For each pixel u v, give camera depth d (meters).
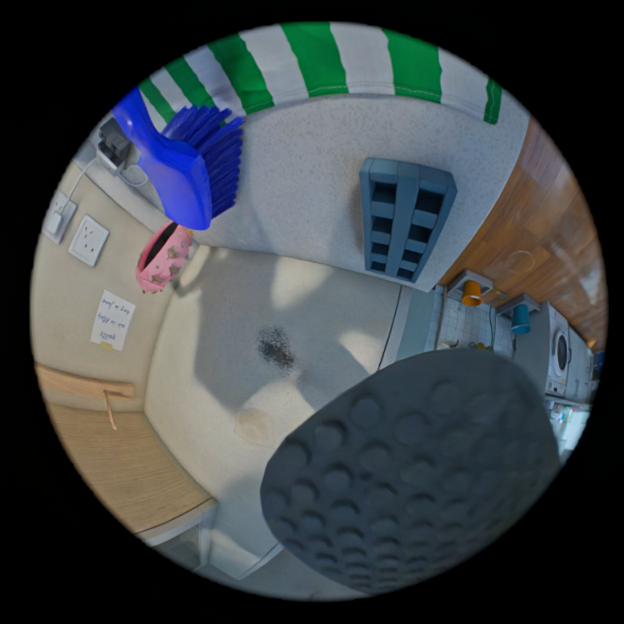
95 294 0.142
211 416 0.236
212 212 0.138
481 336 1.184
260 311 0.274
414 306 1.450
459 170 0.059
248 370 0.247
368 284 0.247
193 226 0.136
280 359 0.241
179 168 0.059
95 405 0.114
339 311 0.244
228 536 0.117
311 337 0.242
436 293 1.429
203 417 0.238
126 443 0.132
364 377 0.209
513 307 0.911
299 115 0.063
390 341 0.217
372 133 0.065
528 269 0.580
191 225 0.135
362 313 0.236
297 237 0.222
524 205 0.310
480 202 0.068
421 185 0.069
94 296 0.140
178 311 0.333
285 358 0.240
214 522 0.139
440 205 0.077
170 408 0.260
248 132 0.079
